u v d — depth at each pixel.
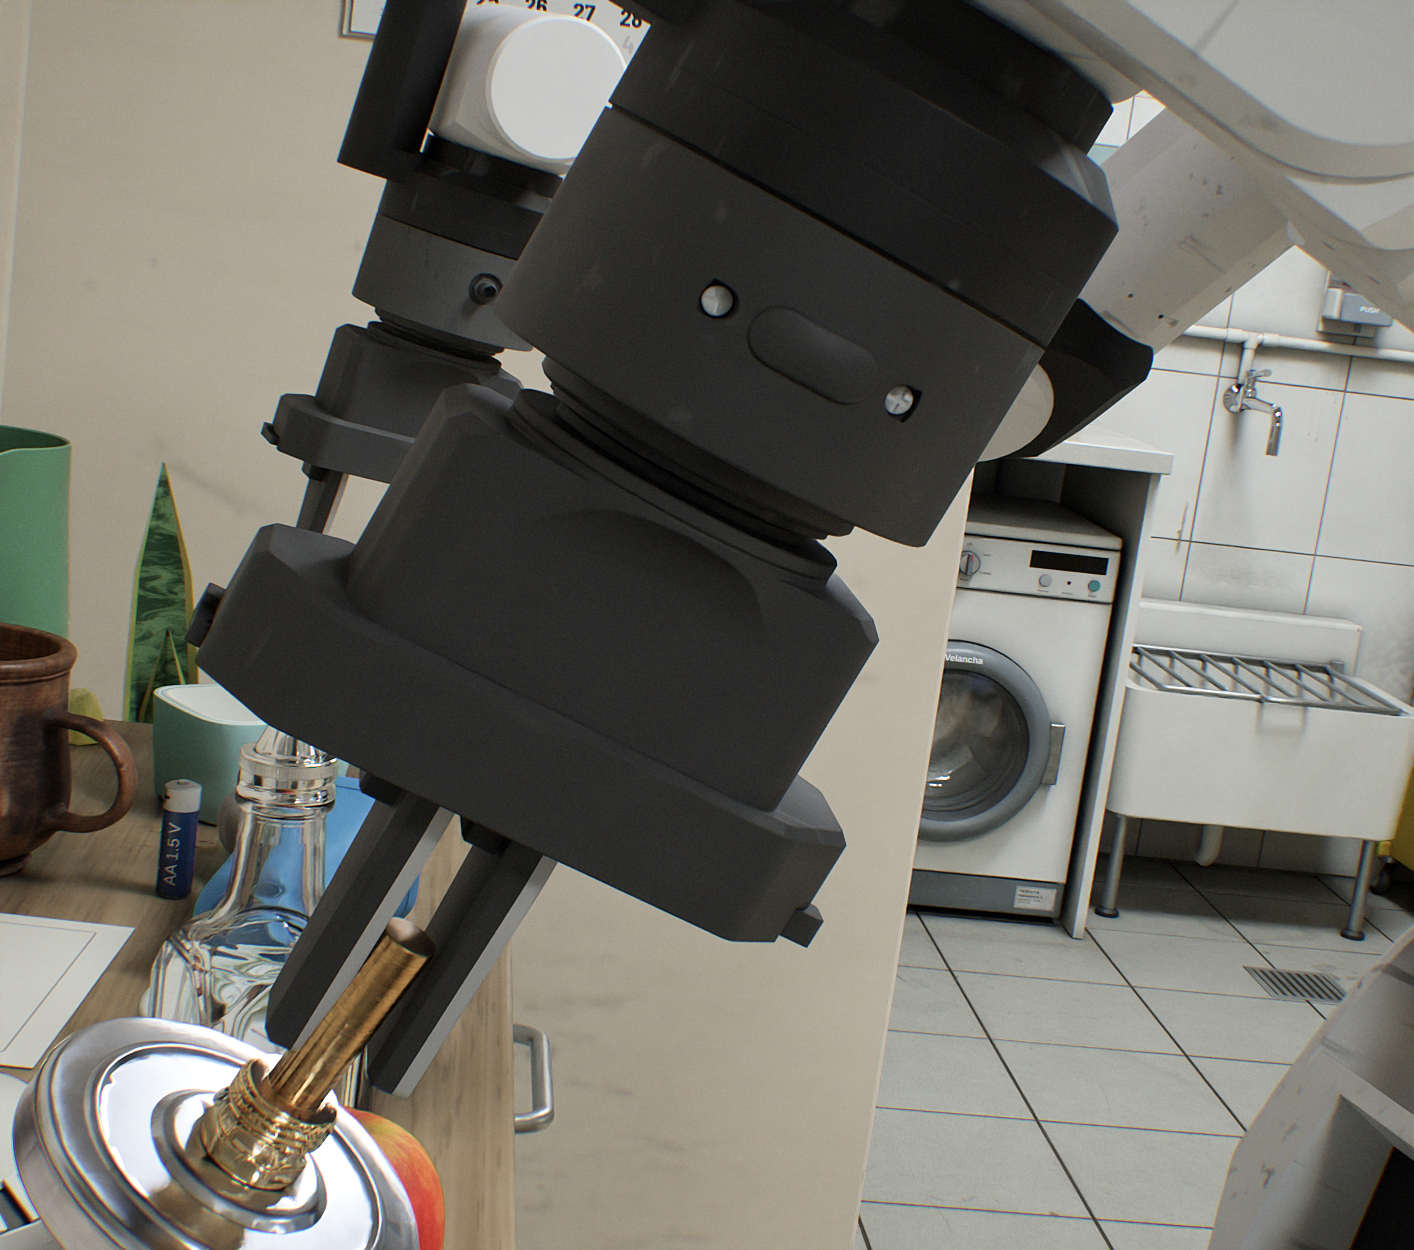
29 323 1.738
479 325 1.018
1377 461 4.348
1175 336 1.090
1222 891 4.303
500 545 0.377
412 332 1.031
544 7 1.718
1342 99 0.336
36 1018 0.786
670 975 1.887
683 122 0.360
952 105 0.349
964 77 0.353
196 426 1.765
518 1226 1.919
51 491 1.016
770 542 0.381
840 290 0.353
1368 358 4.306
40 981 0.821
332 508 1.049
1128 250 1.047
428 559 0.376
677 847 0.392
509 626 0.381
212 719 1.031
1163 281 1.052
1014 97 0.361
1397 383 4.321
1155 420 4.295
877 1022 1.911
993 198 0.354
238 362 1.758
